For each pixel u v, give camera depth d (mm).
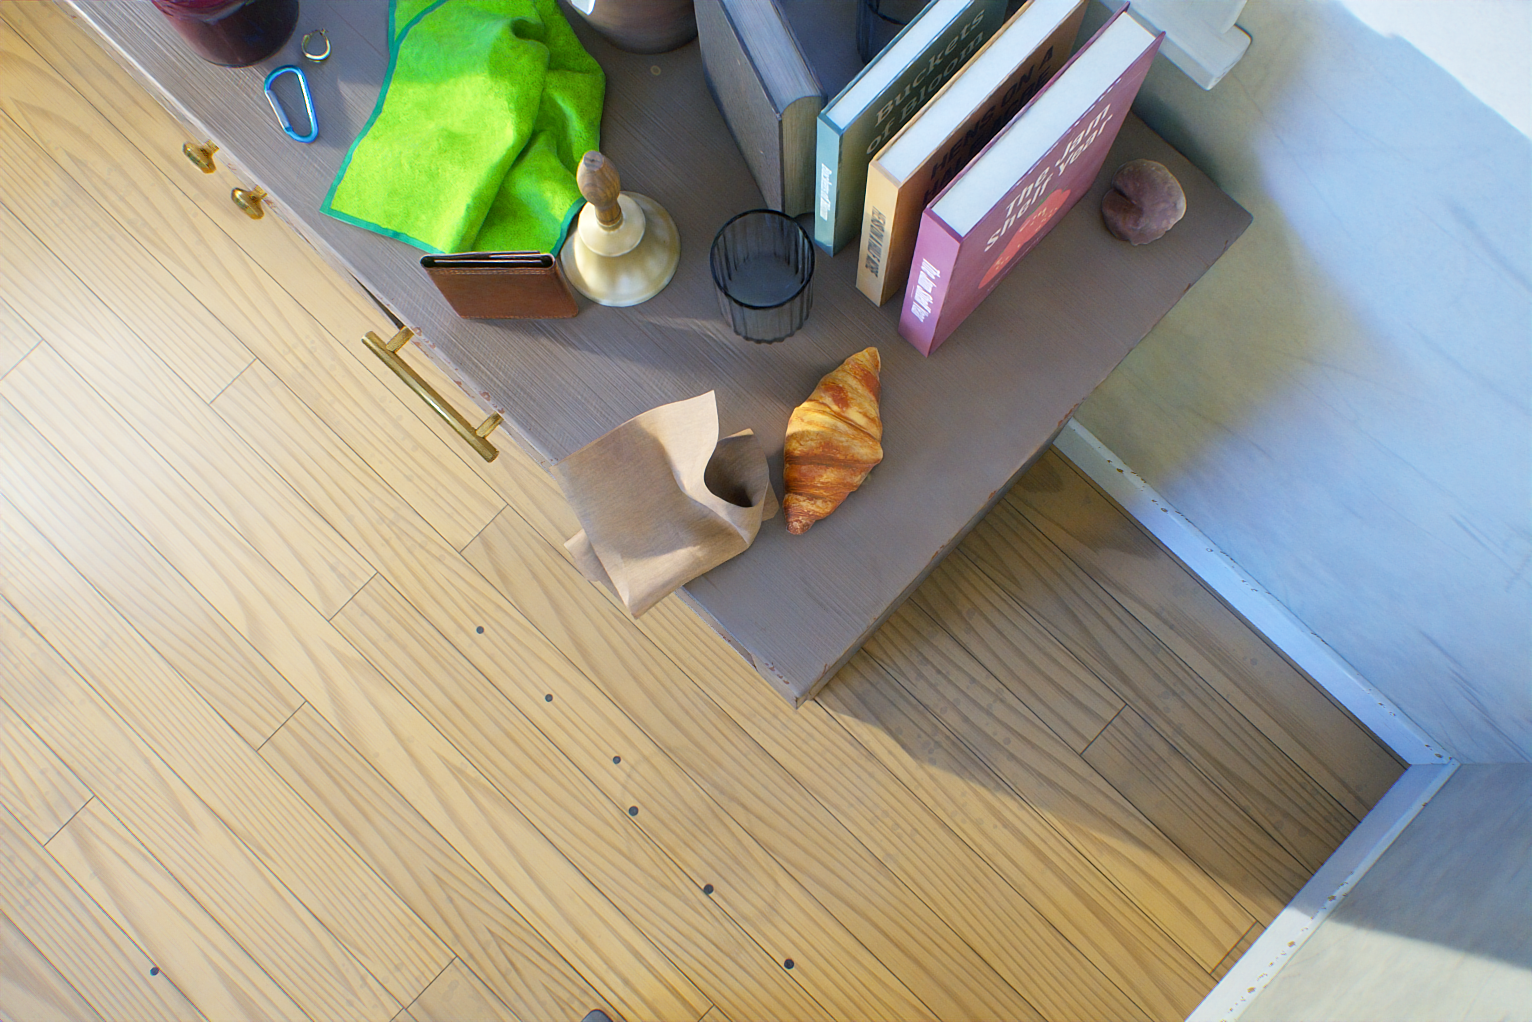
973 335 1107
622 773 1913
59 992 1883
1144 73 932
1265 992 1745
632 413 1103
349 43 1151
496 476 1975
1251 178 1126
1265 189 1124
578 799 1909
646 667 1933
